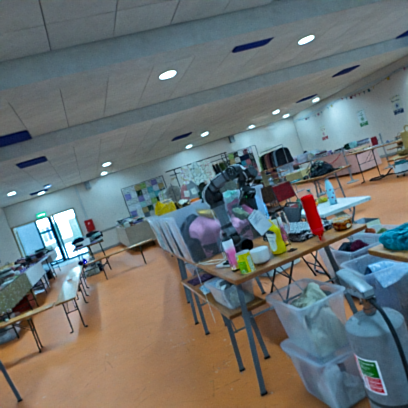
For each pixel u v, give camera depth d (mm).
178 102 7173
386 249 1571
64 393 3217
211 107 9314
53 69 3669
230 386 2447
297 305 2037
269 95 10490
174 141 13091
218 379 2583
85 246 9300
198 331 3554
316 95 14025
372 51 8470
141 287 6307
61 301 4733
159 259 8564
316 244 2031
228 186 10327
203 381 2625
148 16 3662
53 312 6771
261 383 2233
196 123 10922
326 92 14165
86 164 11413
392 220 5054
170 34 4009
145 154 13862
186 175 9844
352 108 14688
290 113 17187
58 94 4887
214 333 3379
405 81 12165
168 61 4306
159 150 14114
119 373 3234
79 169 11924
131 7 3390
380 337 1288
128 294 6123
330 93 14907
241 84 7549
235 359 2778
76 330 5058
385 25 7208
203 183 10102
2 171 8314
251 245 2445
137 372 3131
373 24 6833
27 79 3600
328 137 16584
